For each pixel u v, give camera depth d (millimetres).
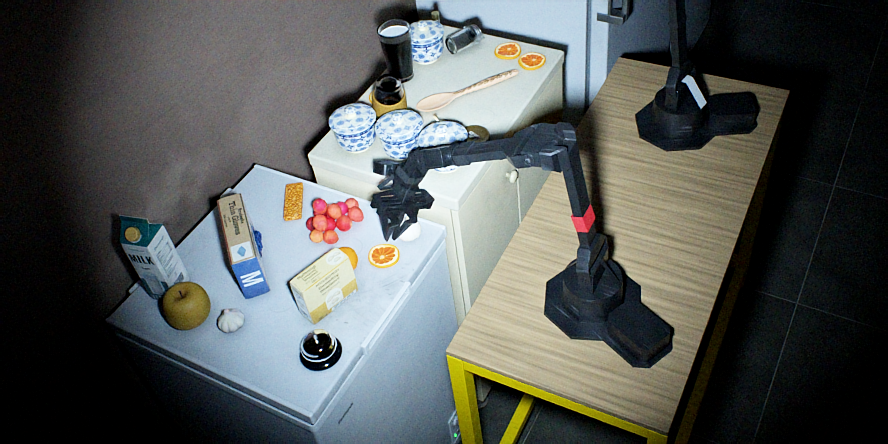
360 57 2566
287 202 2012
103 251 1859
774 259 2844
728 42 3740
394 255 1867
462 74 2194
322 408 1636
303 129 2405
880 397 2443
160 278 1783
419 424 2139
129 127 1825
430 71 2218
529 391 1695
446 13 2654
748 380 2528
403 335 1894
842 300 2697
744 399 2485
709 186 1992
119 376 2016
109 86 1746
